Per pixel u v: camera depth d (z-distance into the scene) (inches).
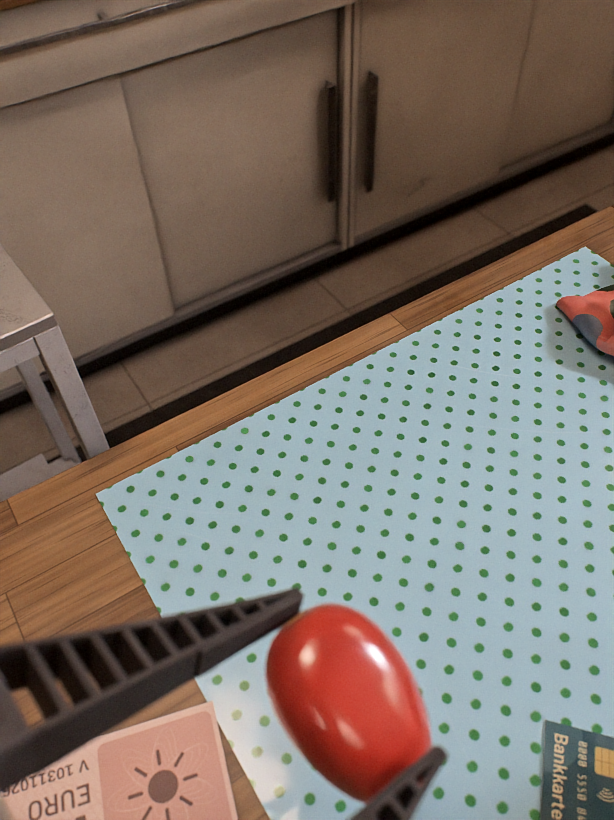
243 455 19.15
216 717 14.82
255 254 71.18
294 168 66.73
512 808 13.59
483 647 15.61
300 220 71.56
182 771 14.12
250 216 67.58
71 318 62.74
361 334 22.04
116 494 18.46
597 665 15.29
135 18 46.62
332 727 8.78
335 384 20.70
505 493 18.14
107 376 70.56
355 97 64.06
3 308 26.42
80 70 48.44
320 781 13.99
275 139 63.36
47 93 48.23
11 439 65.77
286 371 21.13
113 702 8.32
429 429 19.54
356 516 17.83
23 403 68.44
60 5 45.16
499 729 14.51
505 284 23.36
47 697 8.22
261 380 20.92
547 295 22.91
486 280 23.51
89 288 61.72
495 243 82.39
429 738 9.32
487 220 85.27
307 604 16.37
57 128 51.10
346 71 61.67
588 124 88.16
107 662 8.52
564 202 87.17
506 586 16.51
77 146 52.80
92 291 62.10
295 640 9.19
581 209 85.89
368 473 18.66
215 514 17.99
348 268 80.24
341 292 77.65
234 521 17.84
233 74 56.93
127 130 54.16
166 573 16.97
